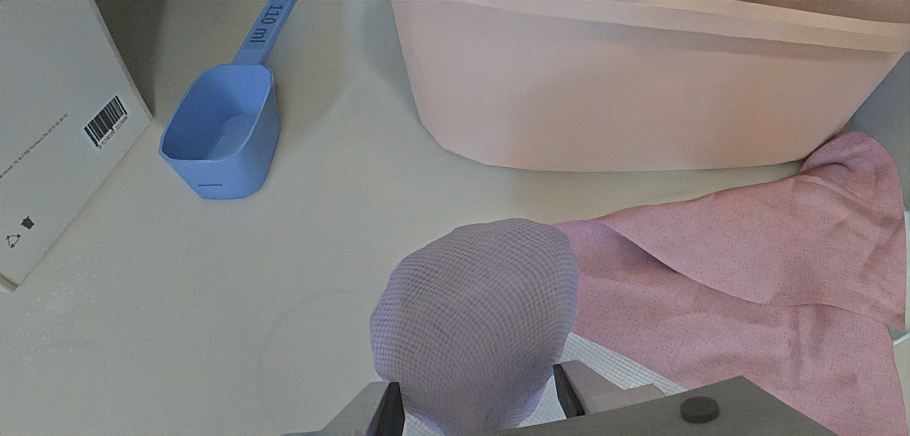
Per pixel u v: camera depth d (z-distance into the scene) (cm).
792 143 31.9
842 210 29.3
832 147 34.0
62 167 8.6
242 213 14.1
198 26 18.7
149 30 16.3
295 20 23.6
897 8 35.6
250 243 13.5
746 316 22.7
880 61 29.5
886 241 28.2
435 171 21.8
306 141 18.6
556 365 10.1
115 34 14.7
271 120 16.5
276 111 17.2
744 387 7.3
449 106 20.1
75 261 8.3
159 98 14.5
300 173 17.2
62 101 8.7
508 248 10.9
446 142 21.9
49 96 8.1
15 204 6.8
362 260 16.3
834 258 25.4
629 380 17.5
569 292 11.5
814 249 25.8
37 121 7.7
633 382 17.5
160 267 10.4
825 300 22.9
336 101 21.3
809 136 32.4
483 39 17.7
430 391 7.7
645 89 22.9
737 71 24.5
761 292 24.1
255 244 13.6
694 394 7.0
